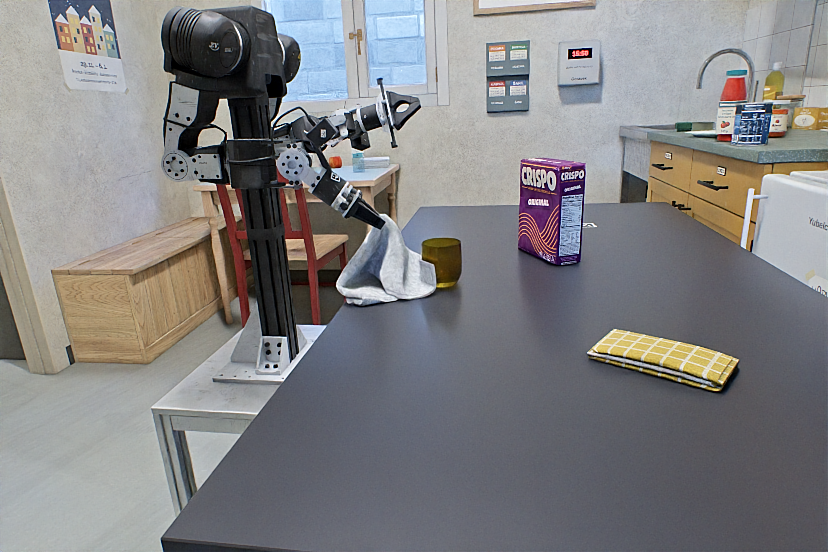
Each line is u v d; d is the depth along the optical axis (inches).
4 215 82.97
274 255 45.39
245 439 22.46
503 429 22.25
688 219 58.08
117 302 90.12
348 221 127.36
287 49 45.51
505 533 16.85
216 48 34.55
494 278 41.64
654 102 109.81
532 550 16.15
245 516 18.12
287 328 47.87
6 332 96.04
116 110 106.35
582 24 107.36
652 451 20.38
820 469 18.95
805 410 22.48
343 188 37.68
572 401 24.06
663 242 49.45
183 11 34.50
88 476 64.18
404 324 33.63
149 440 70.84
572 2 105.70
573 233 43.38
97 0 101.19
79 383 87.49
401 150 120.37
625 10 105.50
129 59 110.20
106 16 103.56
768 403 23.12
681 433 21.38
